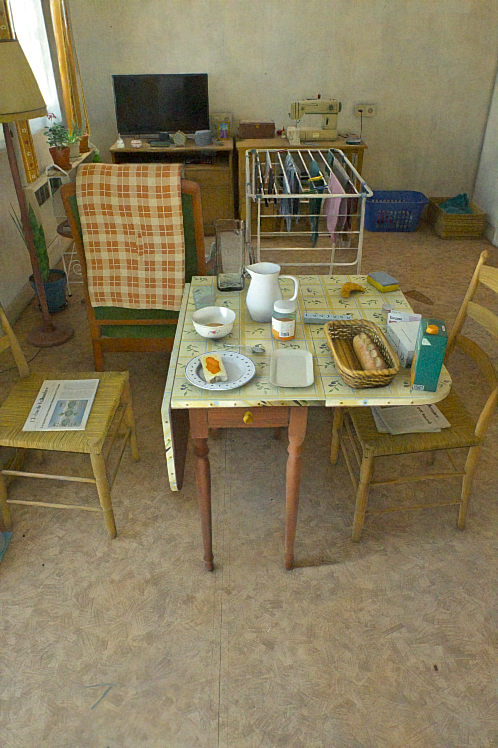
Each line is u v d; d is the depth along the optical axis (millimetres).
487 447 2395
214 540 1988
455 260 4185
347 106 4502
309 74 4369
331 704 1505
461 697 1514
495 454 2357
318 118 4552
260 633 1686
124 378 2072
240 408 1483
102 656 1625
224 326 1636
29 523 2056
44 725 1460
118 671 1587
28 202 3563
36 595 1798
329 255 4277
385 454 1741
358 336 1608
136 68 4331
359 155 4232
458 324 1945
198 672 1584
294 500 1682
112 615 1738
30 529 2032
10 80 2389
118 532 2020
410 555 1924
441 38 4231
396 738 1429
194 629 1698
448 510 2096
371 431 1801
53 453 2384
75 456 2368
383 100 4478
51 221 3826
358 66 4339
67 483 2232
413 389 1466
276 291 1732
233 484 2223
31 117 2494
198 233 2208
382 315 1798
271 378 1489
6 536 2000
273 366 1545
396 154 4714
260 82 4399
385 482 1830
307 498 2156
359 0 4091
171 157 4668
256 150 3140
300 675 1575
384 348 1648
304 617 1730
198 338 1703
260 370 1550
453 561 1900
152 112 4299
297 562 1905
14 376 2891
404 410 1872
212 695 1528
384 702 1507
